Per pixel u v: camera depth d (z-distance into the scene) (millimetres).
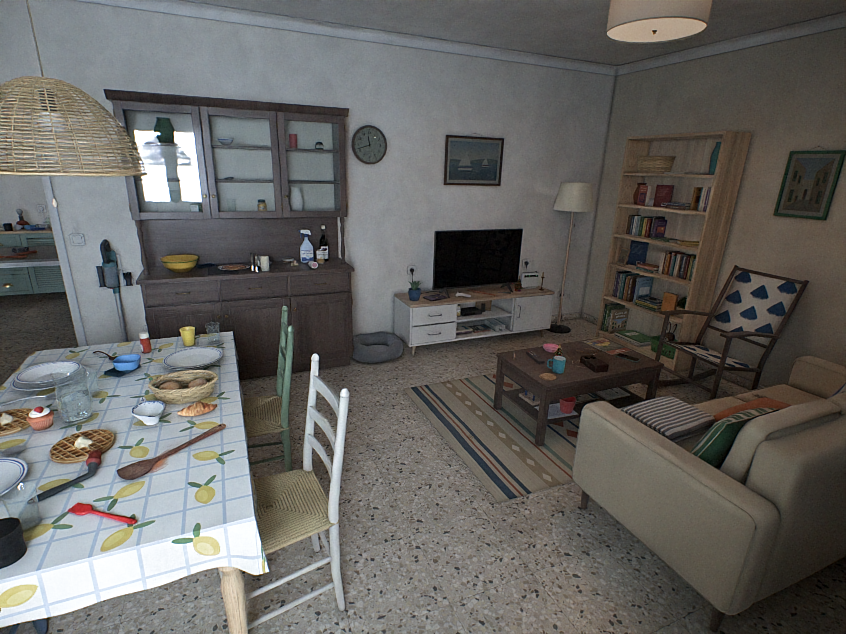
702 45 3803
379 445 2889
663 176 4313
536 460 2776
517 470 2678
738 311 3579
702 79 3906
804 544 1713
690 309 3931
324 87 3678
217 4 3176
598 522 2307
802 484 1562
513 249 4597
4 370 3743
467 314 4474
